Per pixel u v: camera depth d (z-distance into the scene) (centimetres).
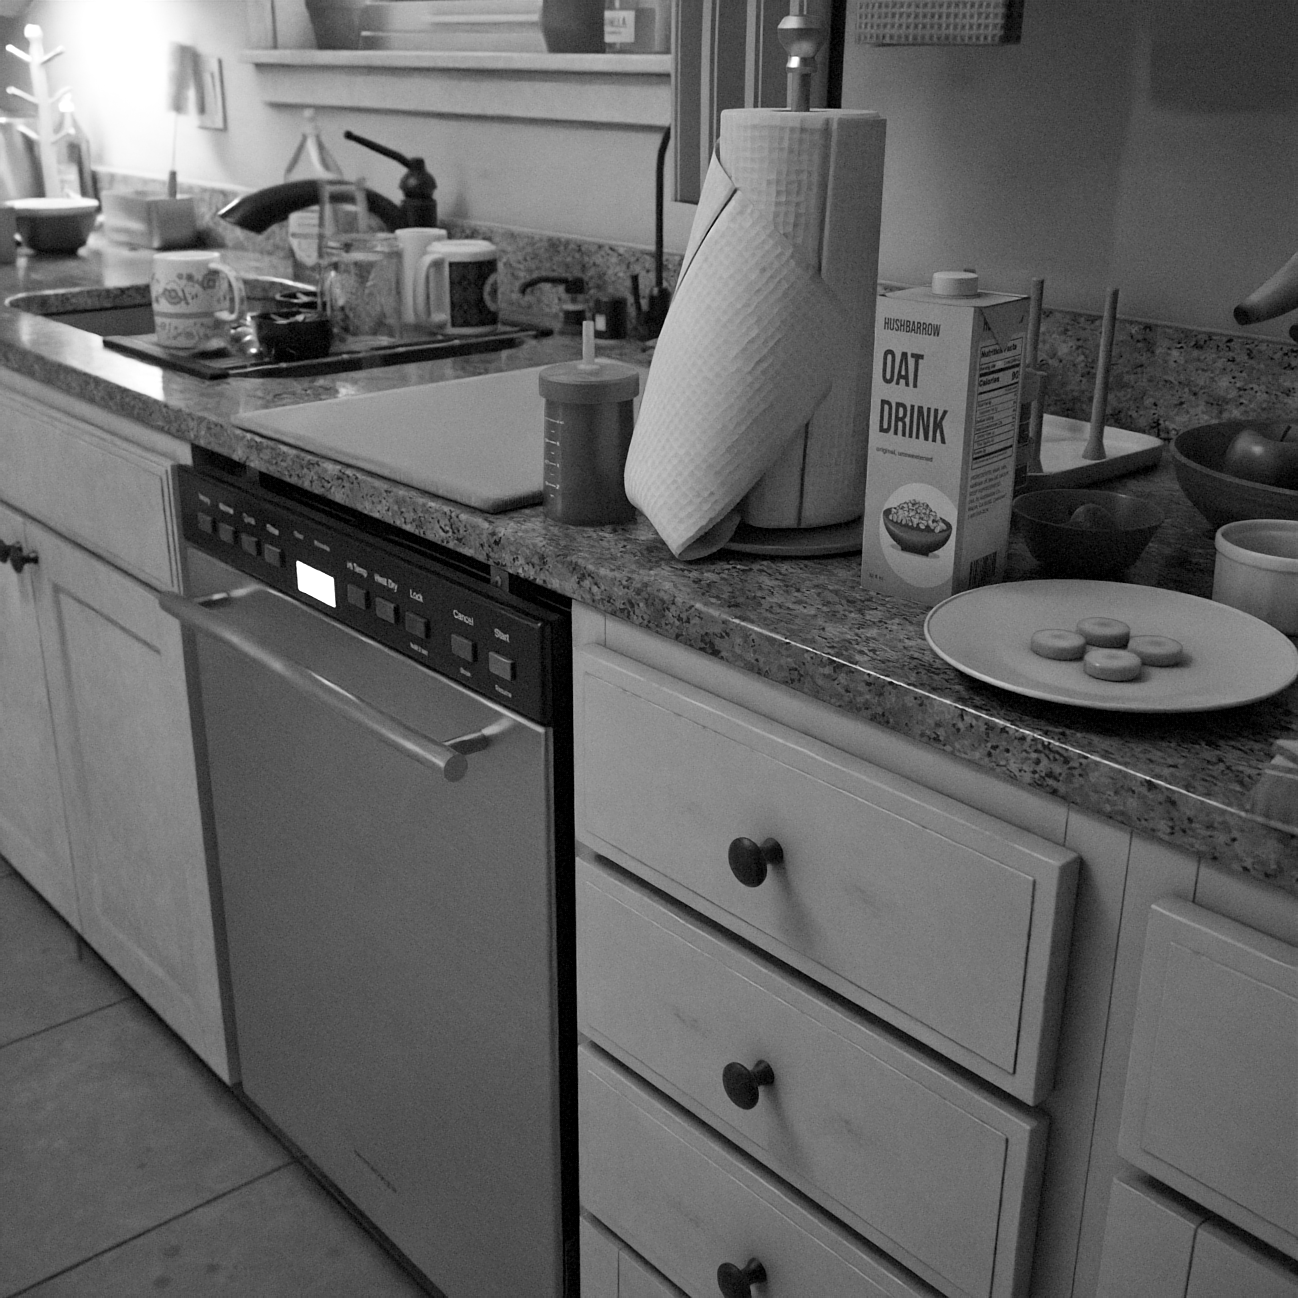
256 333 174.0
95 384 167.9
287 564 139.2
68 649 192.3
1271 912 74.0
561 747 117.1
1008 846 82.9
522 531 115.1
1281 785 72.3
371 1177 157.0
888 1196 96.7
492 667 116.6
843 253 104.9
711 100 138.9
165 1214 178.4
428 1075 141.8
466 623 118.6
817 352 106.3
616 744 107.6
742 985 103.0
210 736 162.3
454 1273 147.4
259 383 164.8
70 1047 207.9
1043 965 82.9
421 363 175.9
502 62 200.0
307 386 163.5
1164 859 77.9
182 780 171.2
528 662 113.4
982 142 152.1
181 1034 191.0
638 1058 114.6
